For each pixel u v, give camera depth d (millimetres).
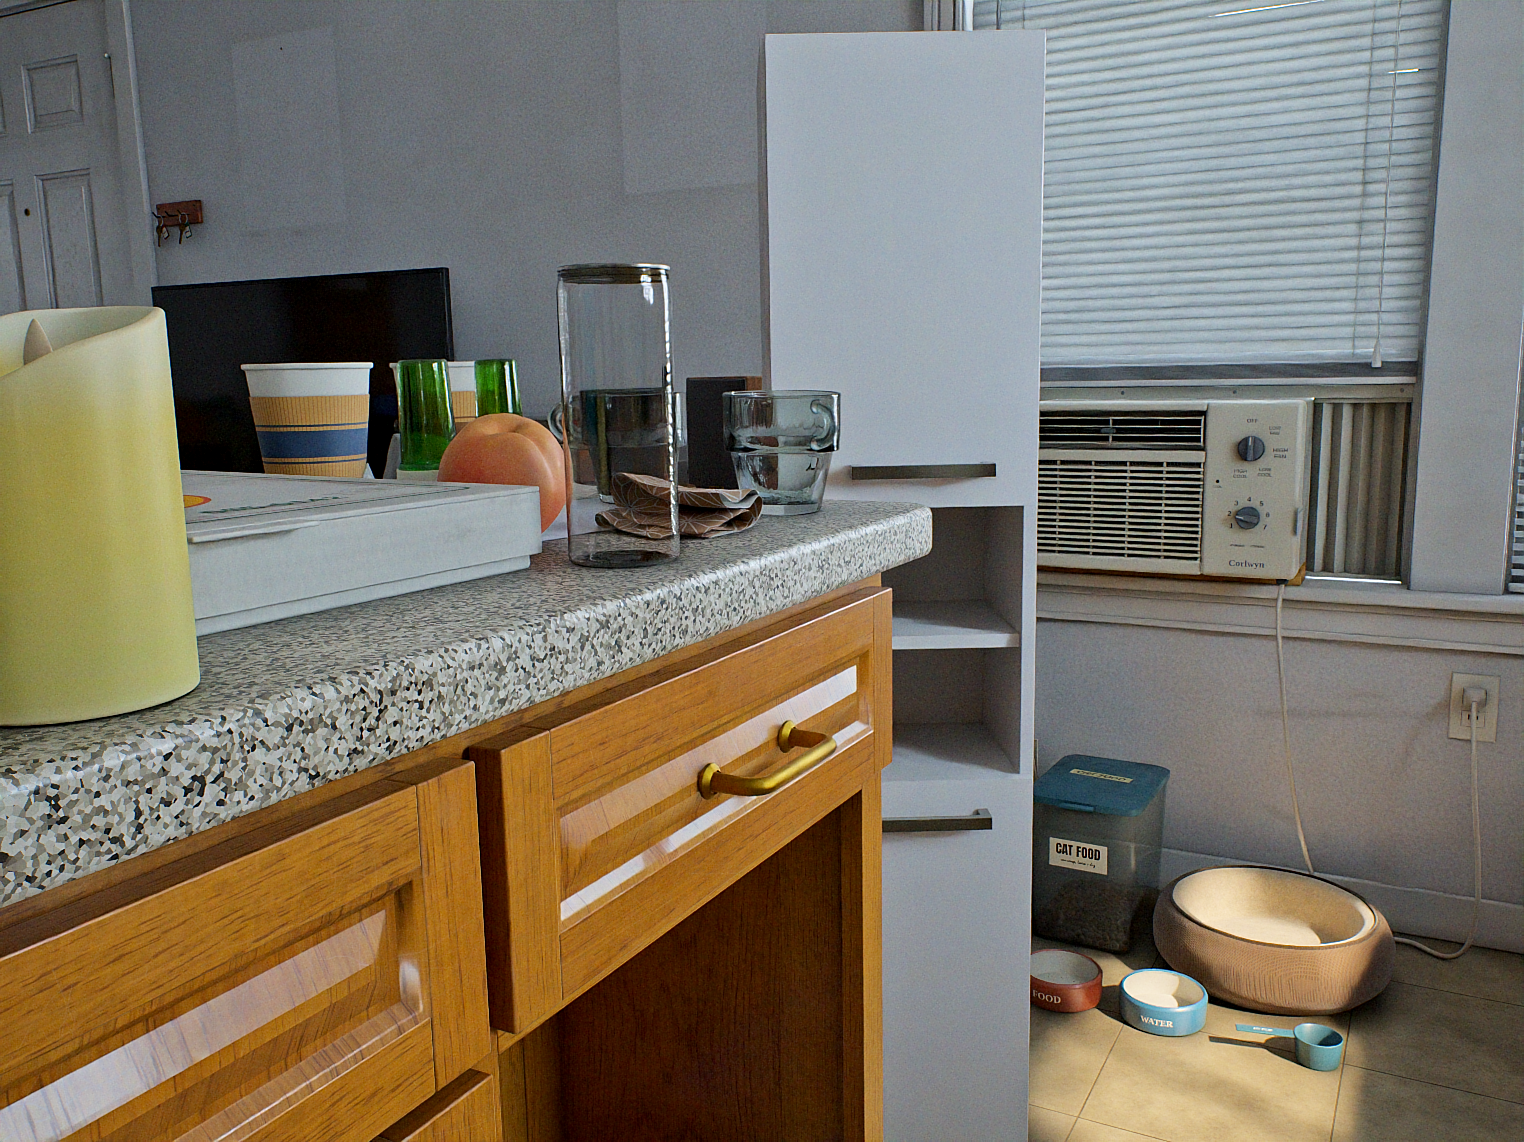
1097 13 2295
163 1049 423
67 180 3693
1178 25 2236
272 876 452
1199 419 2197
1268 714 2319
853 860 982
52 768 356
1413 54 2075
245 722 410
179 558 419
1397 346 2149
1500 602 2076
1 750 367
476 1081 561
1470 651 2148
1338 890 2172
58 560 384
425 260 3092
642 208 2780
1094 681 2463
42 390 376
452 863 534
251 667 464
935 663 1728
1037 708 2526
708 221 2707
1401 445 2213
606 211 2825
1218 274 2265
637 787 667
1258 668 2314
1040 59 1365
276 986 463
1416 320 2130
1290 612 2260
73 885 408
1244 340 2266
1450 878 2218
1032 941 2251
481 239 3001
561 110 2840
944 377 1418
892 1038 1549
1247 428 2138
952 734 1689
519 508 665
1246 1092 1781
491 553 650
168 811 387
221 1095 448
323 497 637
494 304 3013
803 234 1390
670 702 679
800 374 1415
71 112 3631
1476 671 2149
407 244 3111
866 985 1000
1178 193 2275
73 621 388
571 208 2868
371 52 3071
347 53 3106
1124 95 2295
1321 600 2204
